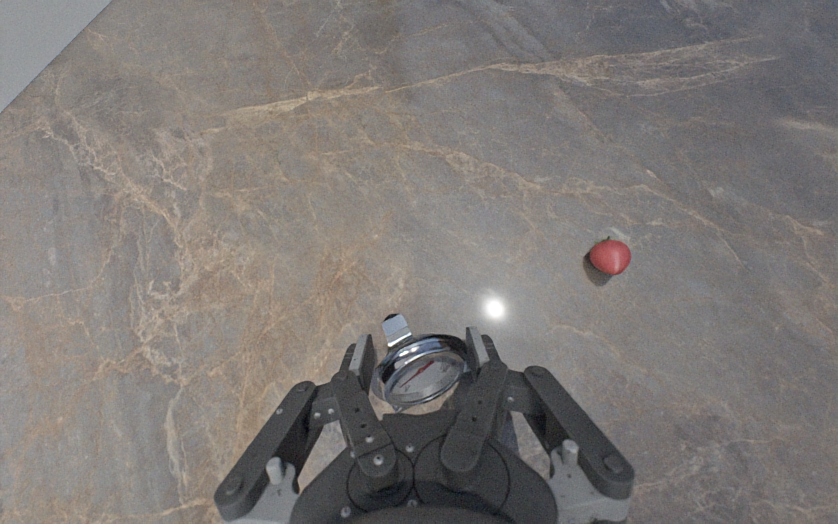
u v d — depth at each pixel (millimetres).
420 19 318
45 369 254
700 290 219
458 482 99
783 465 187
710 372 204
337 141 287
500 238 245
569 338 219
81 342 257
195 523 211
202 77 327
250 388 232
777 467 187
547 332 222
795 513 180
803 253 219
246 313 249
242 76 322
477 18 311
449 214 255
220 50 336
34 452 236
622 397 206
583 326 220
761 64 263
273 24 338
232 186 285
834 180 230
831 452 186
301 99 305
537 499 95
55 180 309
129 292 265
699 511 185
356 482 105
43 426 241
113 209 292
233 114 309
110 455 229
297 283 252
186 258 269
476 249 244
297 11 340
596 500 100
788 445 189
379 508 97
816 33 266
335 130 290
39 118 336
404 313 236
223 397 233
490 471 105
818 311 208
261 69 322
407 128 283
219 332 247
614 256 208
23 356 259
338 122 293
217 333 247
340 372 159
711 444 194
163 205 287
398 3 328
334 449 215
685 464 192
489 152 267
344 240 258
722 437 194
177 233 277
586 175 252
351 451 117
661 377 207
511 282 234
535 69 286
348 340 235
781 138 244
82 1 360
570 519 100
